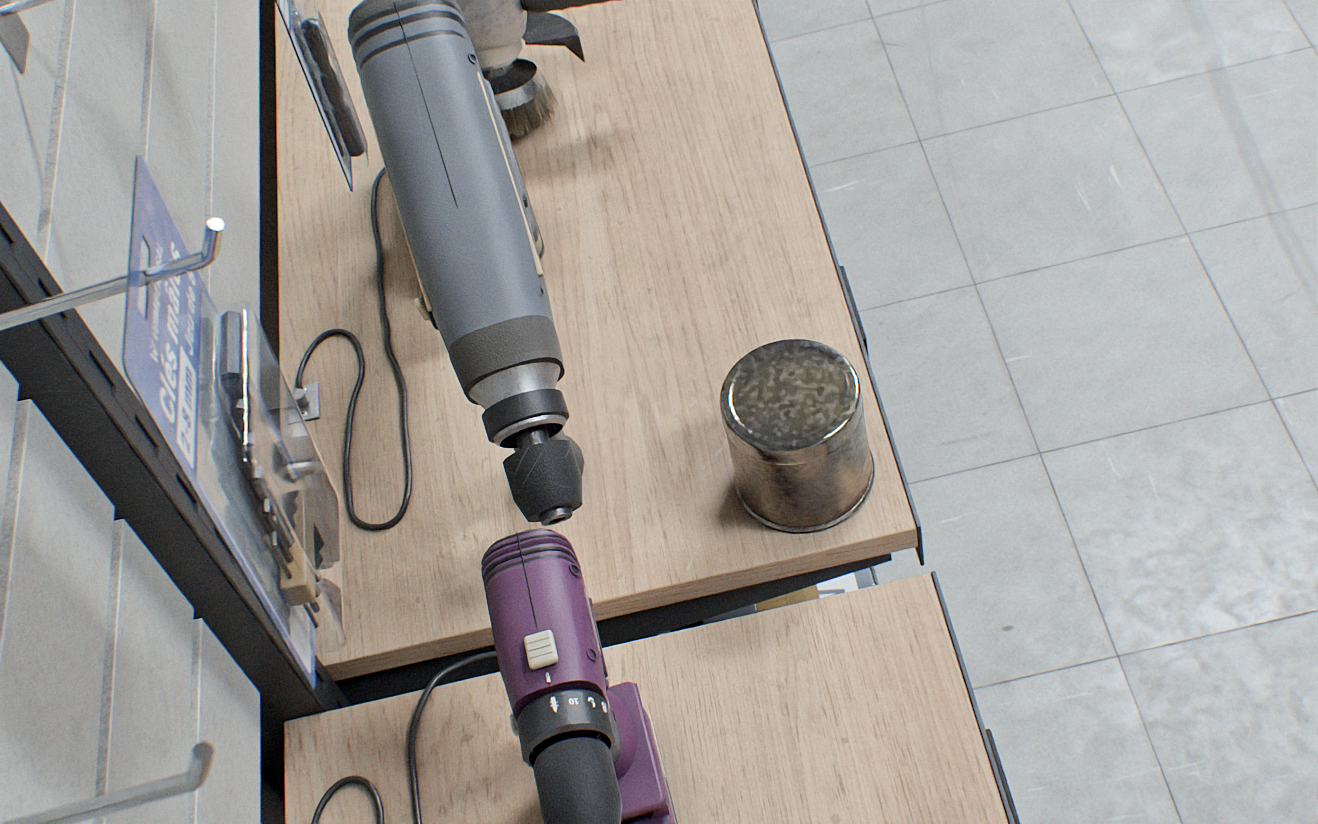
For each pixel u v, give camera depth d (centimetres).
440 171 94.9
